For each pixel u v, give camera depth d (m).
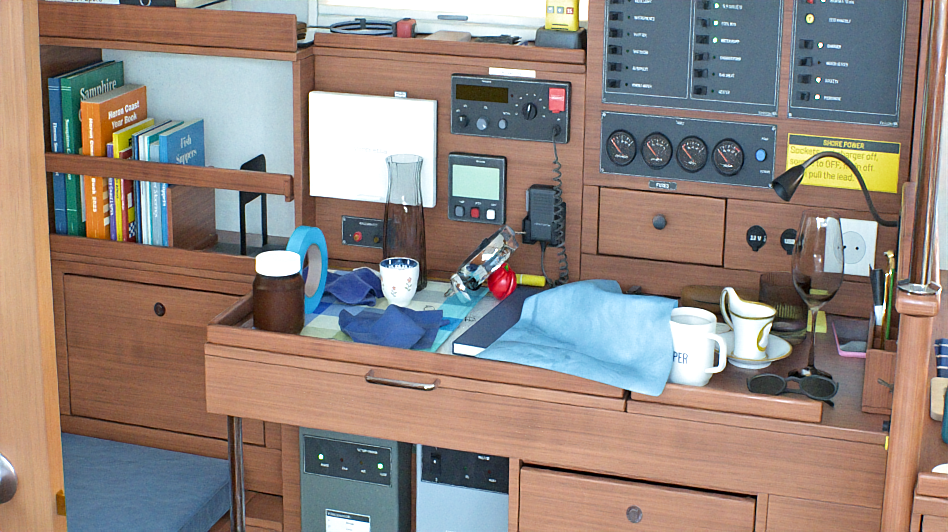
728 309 2.542
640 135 2.603
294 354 2.358
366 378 2.290
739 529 2.202
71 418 3.000
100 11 2.775
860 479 2.130
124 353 2.926
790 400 2.134
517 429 2.272
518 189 2.694
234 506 2.481
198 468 2.836
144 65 3.099
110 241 2.880
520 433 2.272
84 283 2.918
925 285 1.801
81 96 2.912
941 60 1.737
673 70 2.560
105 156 2.895
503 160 2.673
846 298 2.562
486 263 2.530
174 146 2.859
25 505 1.459
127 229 2.905
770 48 2.503
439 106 2.703
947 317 2.435
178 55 3.071
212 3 2.898
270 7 2.996
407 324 2.403
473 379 2.273
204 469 2.834
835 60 2.476
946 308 2.478
